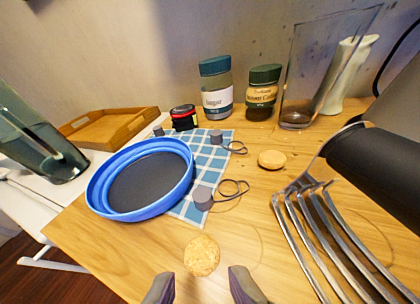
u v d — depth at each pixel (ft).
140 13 1.164
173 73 1.429
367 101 0.922
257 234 0.474
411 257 0.362
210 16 1.018
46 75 2.229
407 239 0.389
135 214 0.507
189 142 0.986
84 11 1.318
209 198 0.519
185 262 0.425
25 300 2.960
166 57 1.341
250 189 0.609
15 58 2.211
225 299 0.374
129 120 1.320
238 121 1.074
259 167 0.691
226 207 0.570
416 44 0.785
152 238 0.537
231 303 0.367
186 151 0.807
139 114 1.415
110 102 2.121
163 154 0.918
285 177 0.618
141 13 1.162
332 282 0.350
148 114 1.526
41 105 3.050
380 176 0.212
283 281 0.377
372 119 0.547
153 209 0.524
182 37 1.176
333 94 0.808
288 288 0.366
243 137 0.906
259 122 1.002
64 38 1.612
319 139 0.751
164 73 1.465
